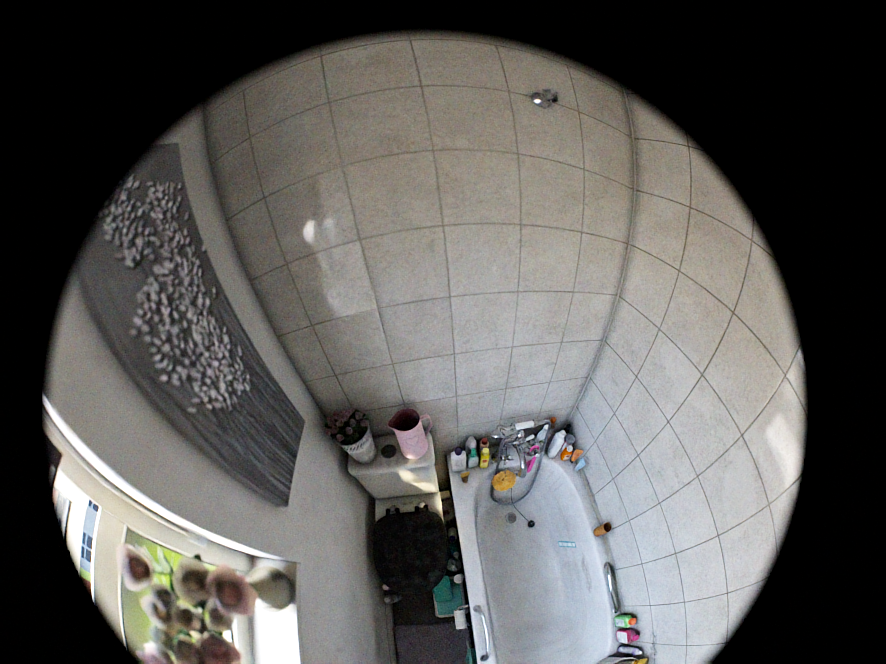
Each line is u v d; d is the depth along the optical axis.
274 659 0.295
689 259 0.235
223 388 0.364
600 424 0.861
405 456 0.970
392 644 0.901
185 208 0.160
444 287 0.587
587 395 0.939
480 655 0.578
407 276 0.554
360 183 0.350
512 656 0.670
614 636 0.453
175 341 0.234
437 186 0.375
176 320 0.230
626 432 0.688
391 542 1.042
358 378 0.803
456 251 0.509
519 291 0.603
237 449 0.385
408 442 0.875
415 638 0.963
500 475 1.106
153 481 0.183
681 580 0.282
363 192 0.369
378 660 0.691
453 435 1.124
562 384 0.924
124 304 0.108
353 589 0.781
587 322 0.684
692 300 0.283
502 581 1.067
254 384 0.470
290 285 0.516
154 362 0.190
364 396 0.872
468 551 0.907
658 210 0.246
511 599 0.984
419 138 0.272
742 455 0.171
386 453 0.986
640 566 0.514
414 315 0.646
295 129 0.191
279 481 0.510
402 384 0.846
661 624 0.268
